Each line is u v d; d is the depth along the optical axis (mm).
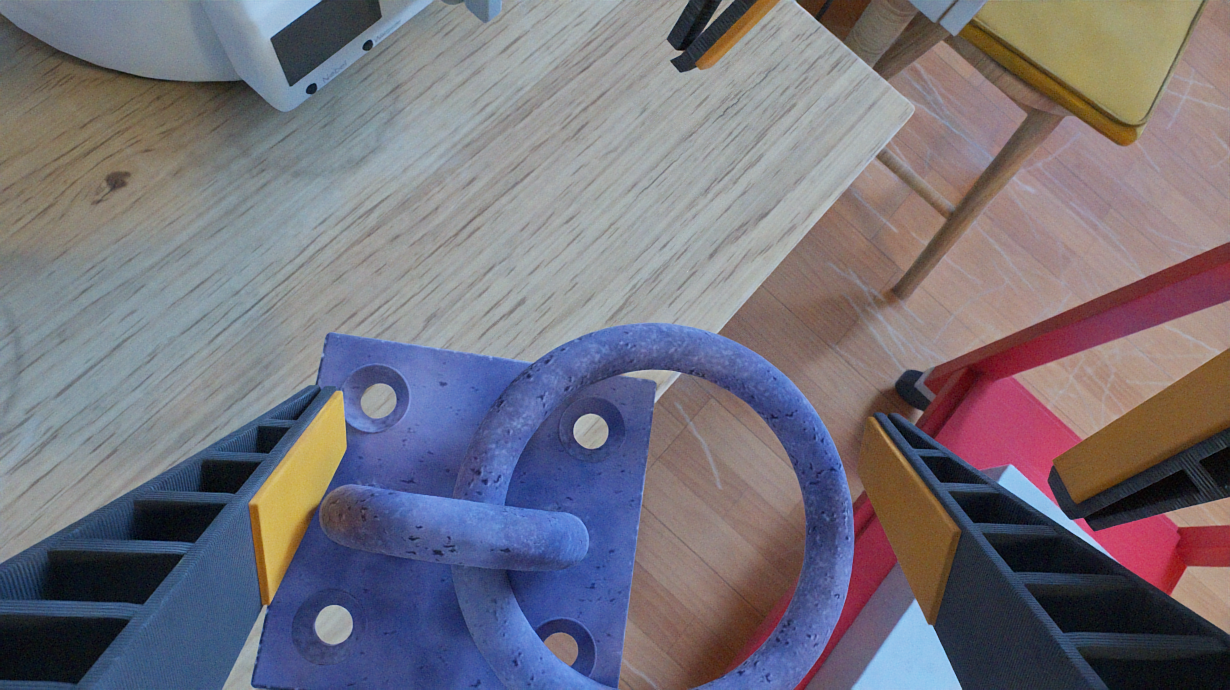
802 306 1279
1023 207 1404
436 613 125
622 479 133
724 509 1173
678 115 315
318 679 122
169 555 81
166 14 238
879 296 1308
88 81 277
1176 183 1478
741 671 126
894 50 1031
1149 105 887
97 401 252
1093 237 1414
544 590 128
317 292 272
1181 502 96
